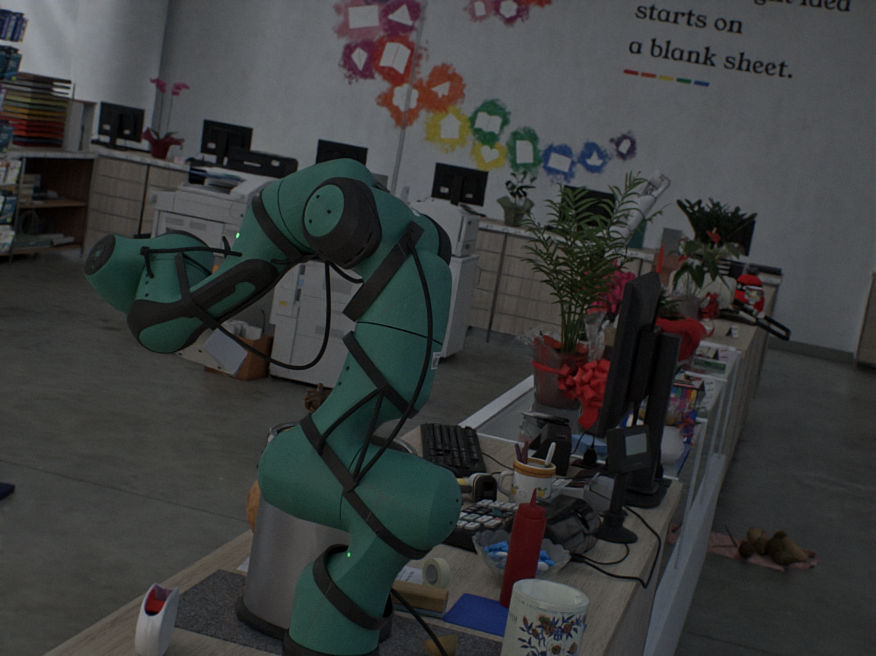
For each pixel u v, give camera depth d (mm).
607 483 3216
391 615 1778
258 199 1960
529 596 2124
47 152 11566
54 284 10853
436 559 2511
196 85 15840
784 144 14350
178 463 6583
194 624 2172
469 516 2884
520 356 11273
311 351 8704
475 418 3984
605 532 3024
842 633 5805
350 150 12197
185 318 2017
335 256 1793
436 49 15136
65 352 8531
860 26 14070
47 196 12356
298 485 1736
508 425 8643
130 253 2087
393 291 1756
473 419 3967
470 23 15020
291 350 8716
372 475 1717
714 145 14519
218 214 8912
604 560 2874
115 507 5791
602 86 14742
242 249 1957
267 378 8788
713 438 5471
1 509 5529
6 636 4376
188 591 2303
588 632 2443
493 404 4223
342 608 1733
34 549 5158
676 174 14639
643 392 3319
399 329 1754
